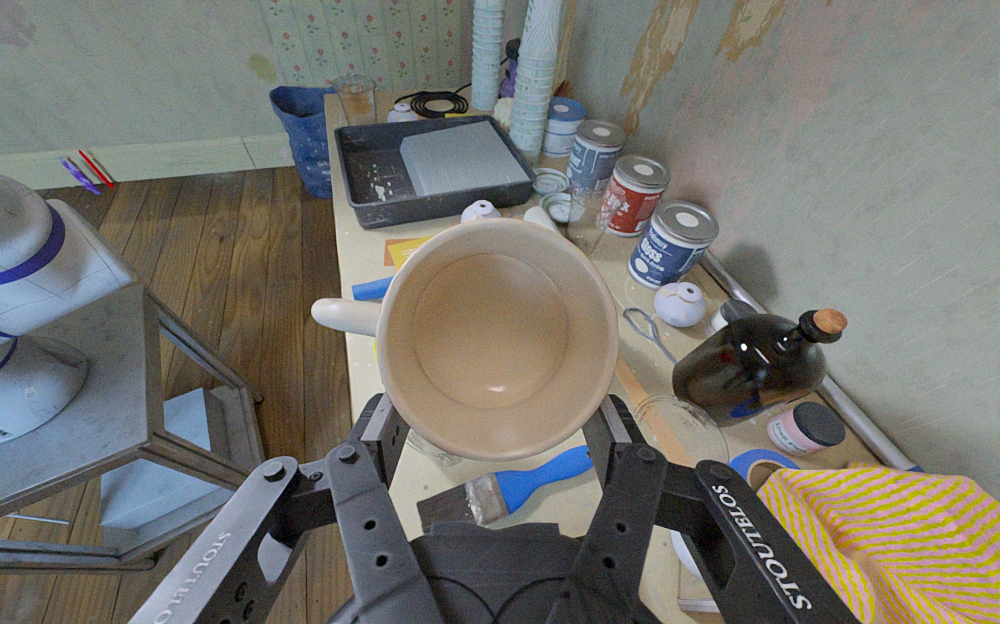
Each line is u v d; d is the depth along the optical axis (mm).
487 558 77
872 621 325
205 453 758
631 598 64
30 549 691
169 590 70
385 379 118
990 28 364
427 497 399
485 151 797
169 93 1728
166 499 874
